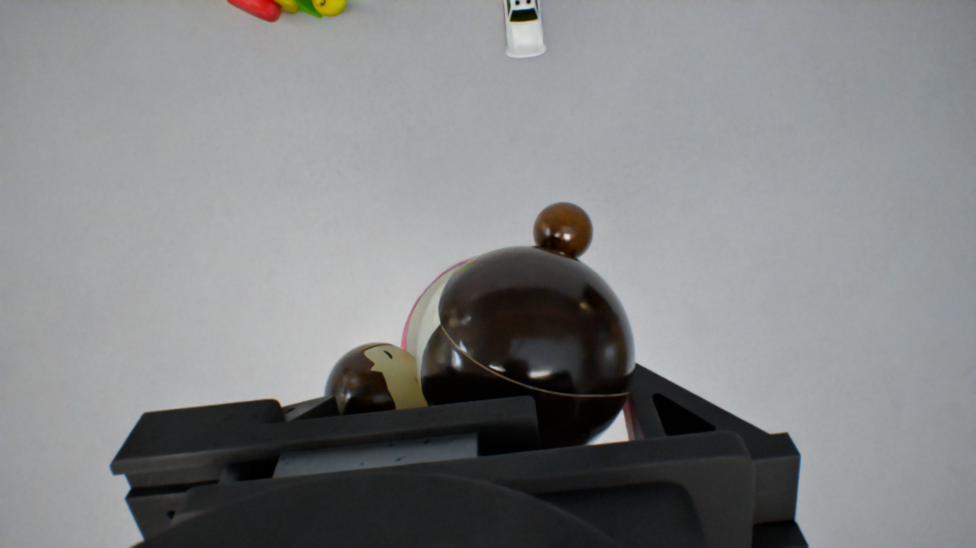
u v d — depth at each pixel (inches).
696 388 22.88
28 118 22.27
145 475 6.07
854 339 22.72
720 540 5.38
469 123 22.22
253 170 22.37
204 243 22.57
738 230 22.45
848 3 21.86
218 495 5.32
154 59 22.10
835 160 22.26
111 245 22.59
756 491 6.48
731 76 22.06
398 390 8.26
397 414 5.91
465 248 22.54
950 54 21.97
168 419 6.25
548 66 22.06
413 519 2.33
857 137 22.19
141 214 22.50
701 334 22.73
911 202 22.35
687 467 5.06
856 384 22.84
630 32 21.97
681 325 22.71
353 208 22.45
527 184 22.37
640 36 21.97
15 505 23.32
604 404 6.88
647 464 5.05
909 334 22.70
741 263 22.54
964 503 23.15
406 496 2.42
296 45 22.05
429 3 21.92
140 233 22.55
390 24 21.98
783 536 6.48
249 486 5.37
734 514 5.26
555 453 5.27
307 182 22.39
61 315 22.78
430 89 22.14
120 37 22.05
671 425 7.39
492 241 22.52
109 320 22.79
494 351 6.62
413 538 2.26
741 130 22.19
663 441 5.24
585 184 22.36
